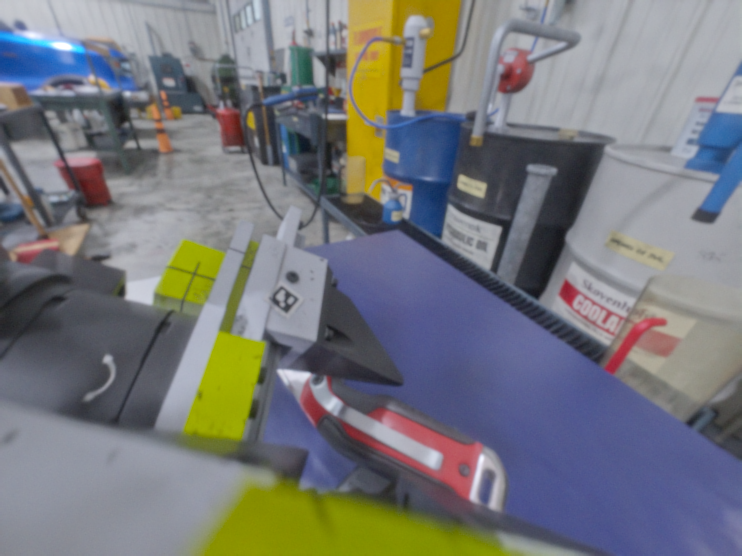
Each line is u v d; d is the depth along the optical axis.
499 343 0.442
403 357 0.409
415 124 1.486
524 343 0.445
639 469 0.302
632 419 0.348
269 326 0.113
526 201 0.932
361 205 1.582
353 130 2.327
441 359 0.409
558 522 0.260
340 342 0.138
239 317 0.107
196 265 0.134
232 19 7.388
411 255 0.657
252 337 0.106
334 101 3.533
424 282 0.569
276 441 0.305
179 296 0.124
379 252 0.660
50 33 8.120
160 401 0.079
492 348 0.432
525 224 0.962
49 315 0.076
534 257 1.228
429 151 1.522
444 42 1.861
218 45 9.858
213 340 0.090
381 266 0.610
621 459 0.309
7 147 1.672
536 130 1.398
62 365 0.072
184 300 0.124
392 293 0.533
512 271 1.054
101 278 0.101
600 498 0.278
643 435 0.332
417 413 0.147
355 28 1.991
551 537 0.056
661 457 0.313
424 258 0.649
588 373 0.403
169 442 0.050
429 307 0.505
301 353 0.130
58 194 2.529
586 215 0.936
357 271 0.589
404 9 1.665
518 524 0.061
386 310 0.492
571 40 0.822
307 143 4.278
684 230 0.697
